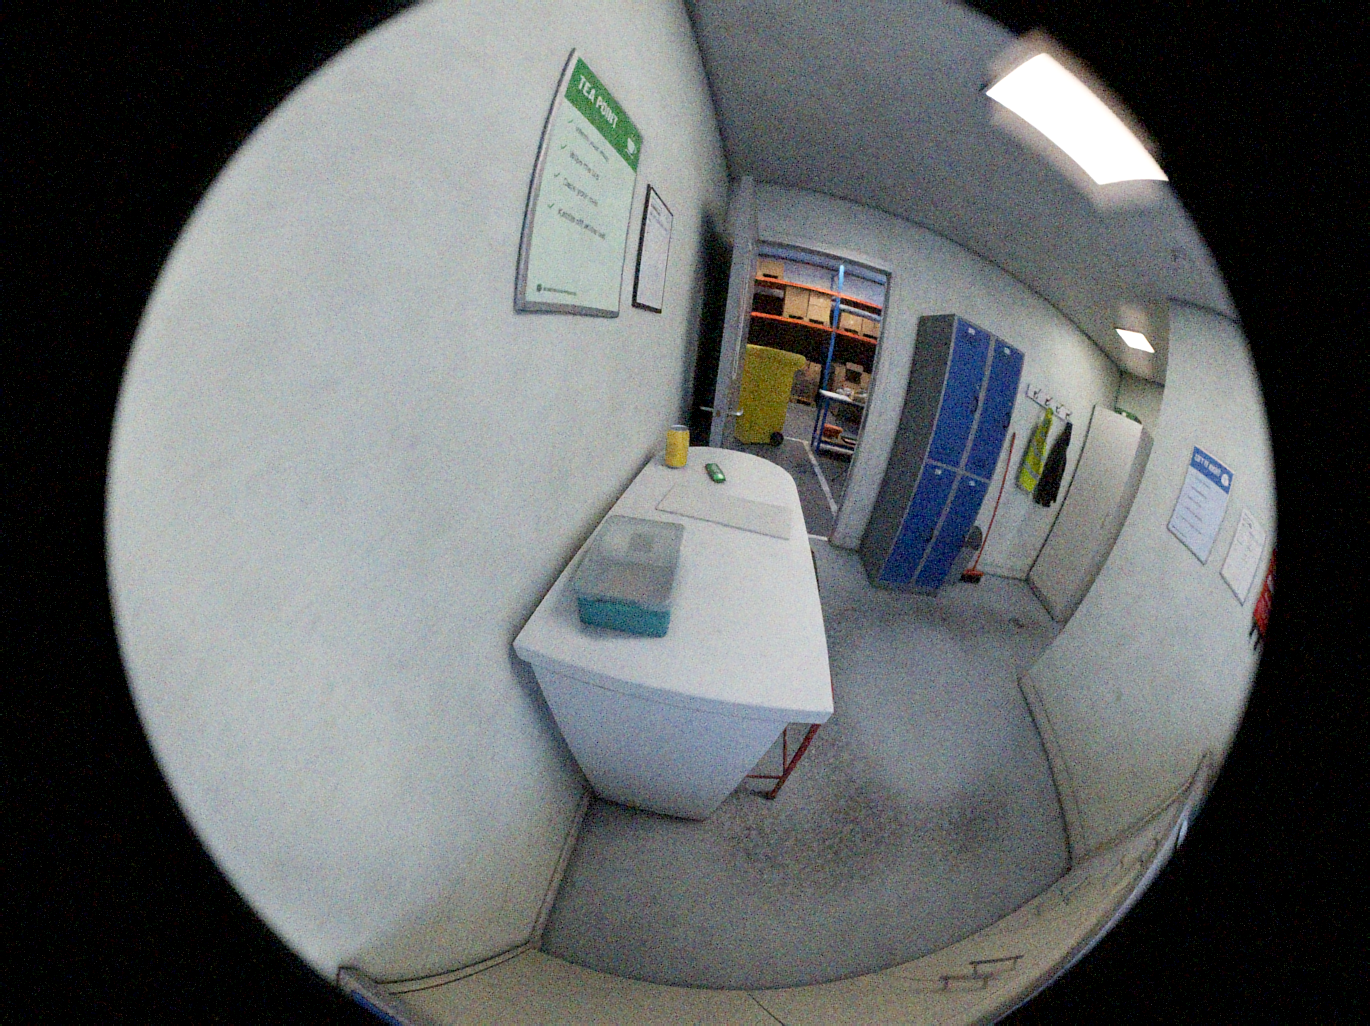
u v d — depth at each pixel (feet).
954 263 4.123
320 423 0.387
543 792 1.740
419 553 0.807
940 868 1.617
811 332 26.970
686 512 2.497
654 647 1.449
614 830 2.510
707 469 3.296
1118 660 1.661
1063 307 3.179
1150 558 1.389
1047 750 2.443
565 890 1.719
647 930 1.443
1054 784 1.831
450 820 0.764
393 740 0.607
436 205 0.420
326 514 0.448
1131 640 1.494
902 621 5.813
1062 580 5.430
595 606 1.354
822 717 1.226
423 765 0.716
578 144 0.734
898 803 2.676
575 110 0.562
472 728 1.062
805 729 3.883
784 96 1.529
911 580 6.448
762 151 3.079
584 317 1.506
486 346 0.908
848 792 2.967
